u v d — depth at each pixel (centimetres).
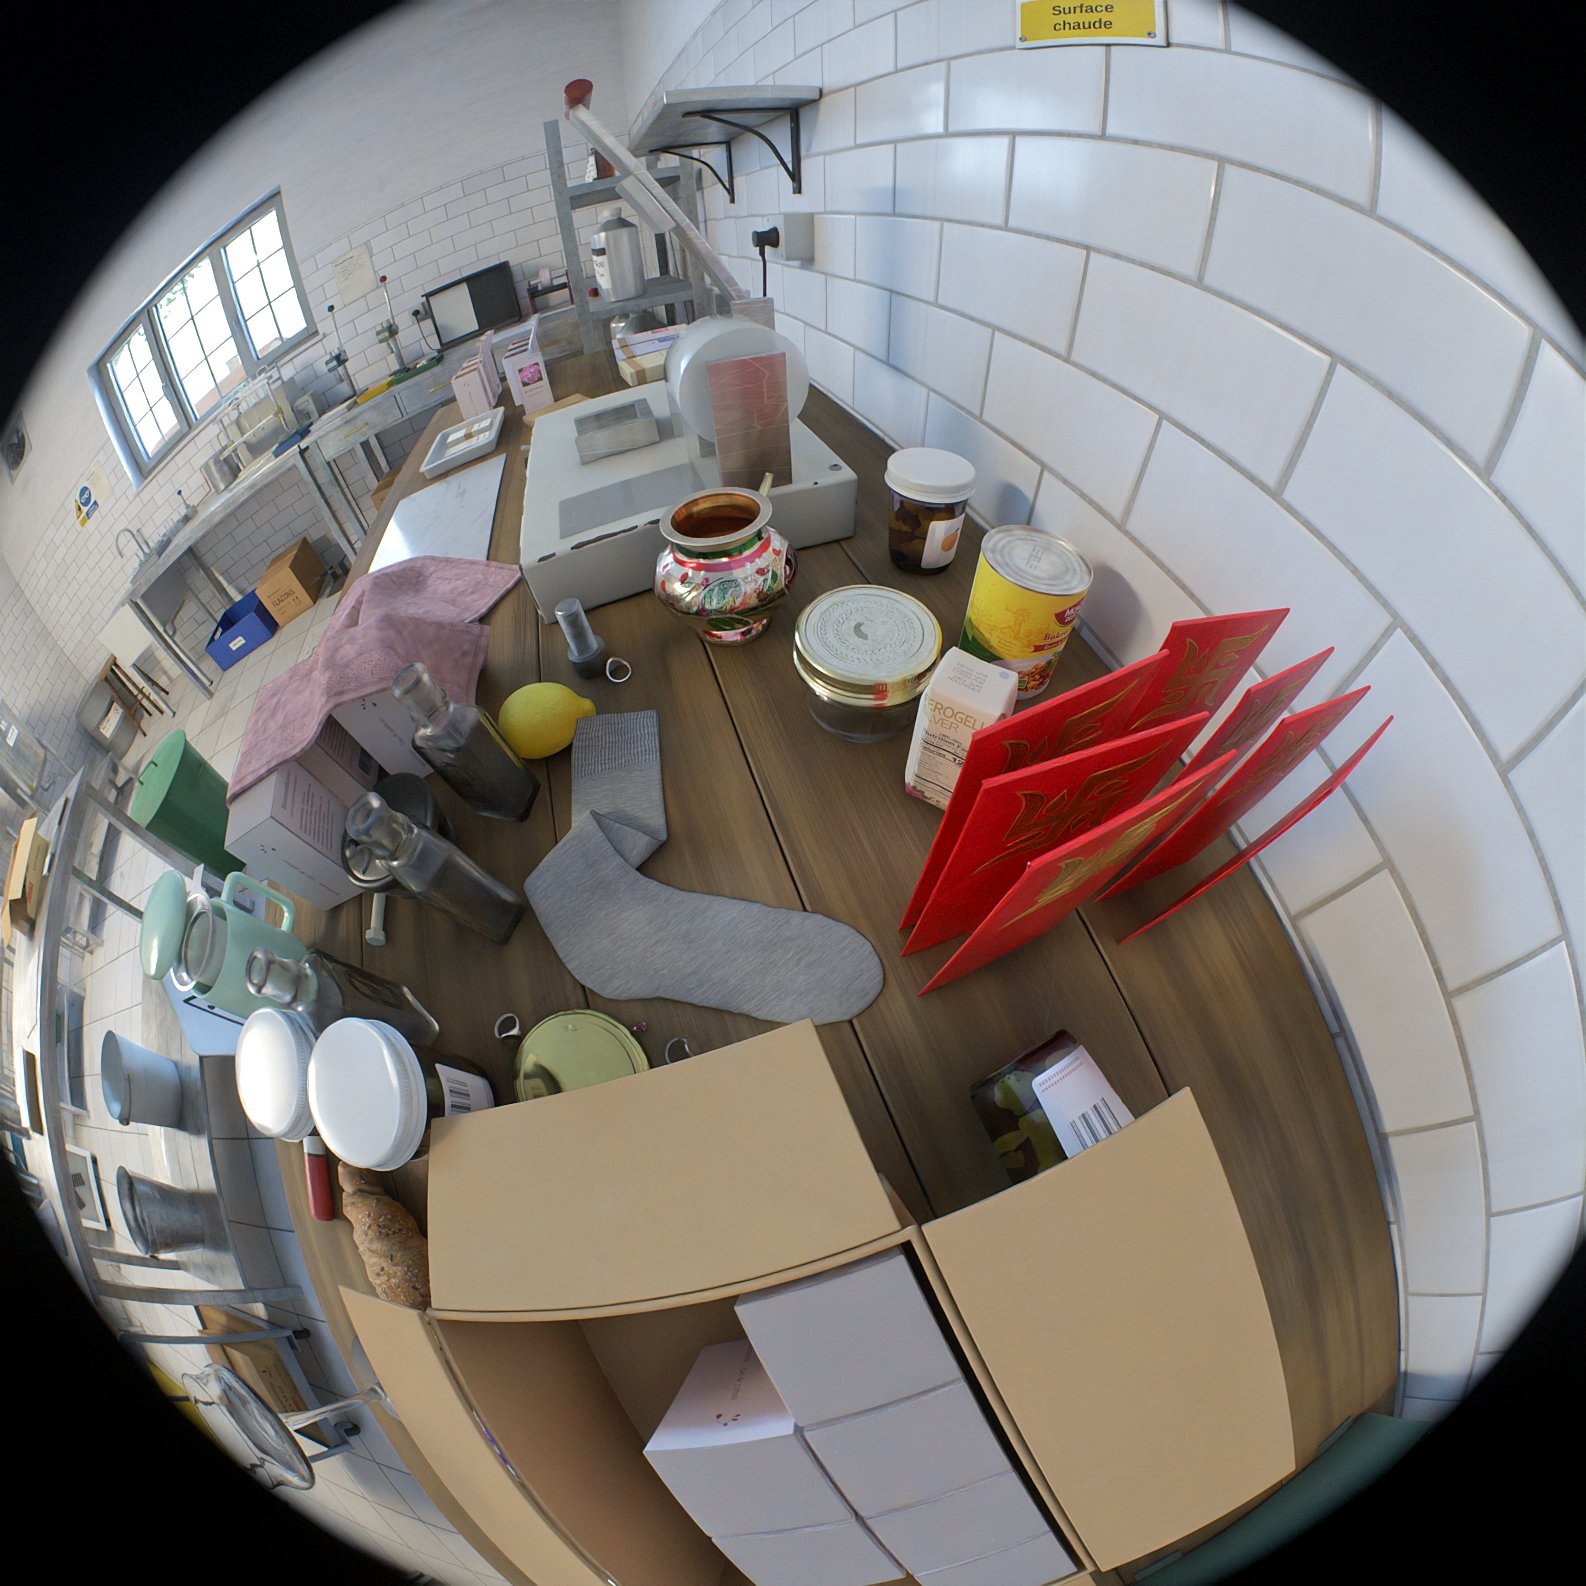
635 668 40.8
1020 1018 27.3
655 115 29.7
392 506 63.4
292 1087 15.4
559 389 83.8
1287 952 27.6
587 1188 15.1
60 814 38.2
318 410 141.7
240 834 21.2
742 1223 13.9
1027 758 17.3
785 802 34.5
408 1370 8.4
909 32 13.1
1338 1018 24.5
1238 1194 20.0
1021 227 25.4
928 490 37.4
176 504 124.9
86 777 48.1
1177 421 25.0
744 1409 10.9
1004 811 15.4
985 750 15.2
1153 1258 10.5
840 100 27.5
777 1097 17.6
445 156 78.8
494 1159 15.9
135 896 114.7
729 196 65.5
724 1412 10.8
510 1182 15.1
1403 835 18.7
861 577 45.7
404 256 115.6
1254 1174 20.5
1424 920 17.4
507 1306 10.9
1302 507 19.5
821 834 33.3
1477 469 7.9
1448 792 15.2
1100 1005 27.3
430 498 61.8
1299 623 22.9
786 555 36.8
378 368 157.4
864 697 31.0
